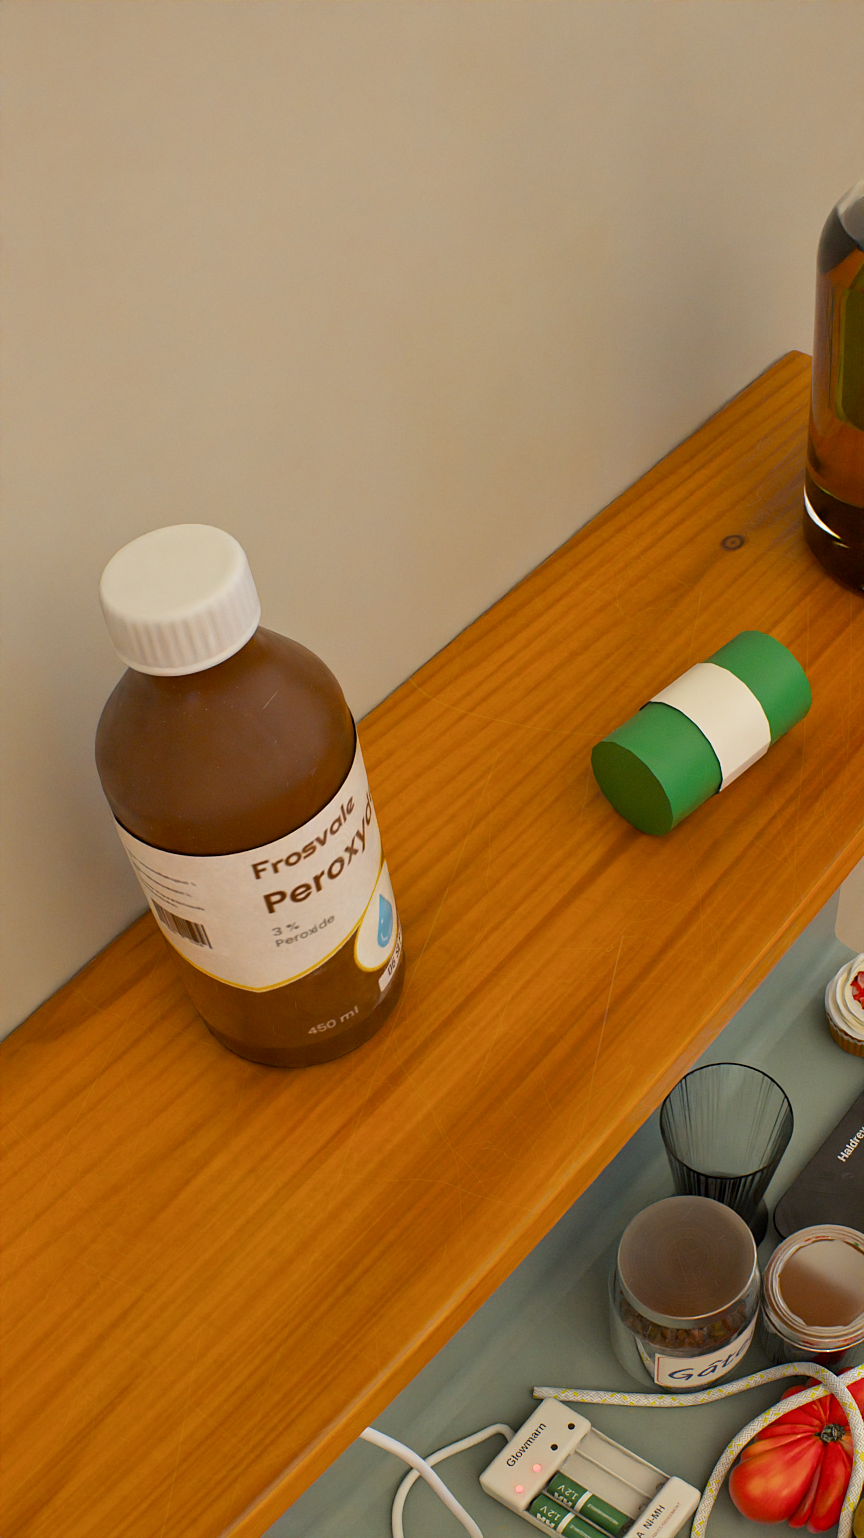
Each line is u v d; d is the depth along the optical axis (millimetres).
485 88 408
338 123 372
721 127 511
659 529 552
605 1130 392
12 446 341
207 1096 410
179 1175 394
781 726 457
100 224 330
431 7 375
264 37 338
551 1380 848
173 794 331
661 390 562
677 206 513
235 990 382
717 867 446
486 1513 793
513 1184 384
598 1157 394
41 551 363
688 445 585
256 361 392
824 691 490
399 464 460
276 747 333
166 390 371
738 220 549
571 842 458
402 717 501
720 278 558
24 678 378
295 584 447
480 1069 408
